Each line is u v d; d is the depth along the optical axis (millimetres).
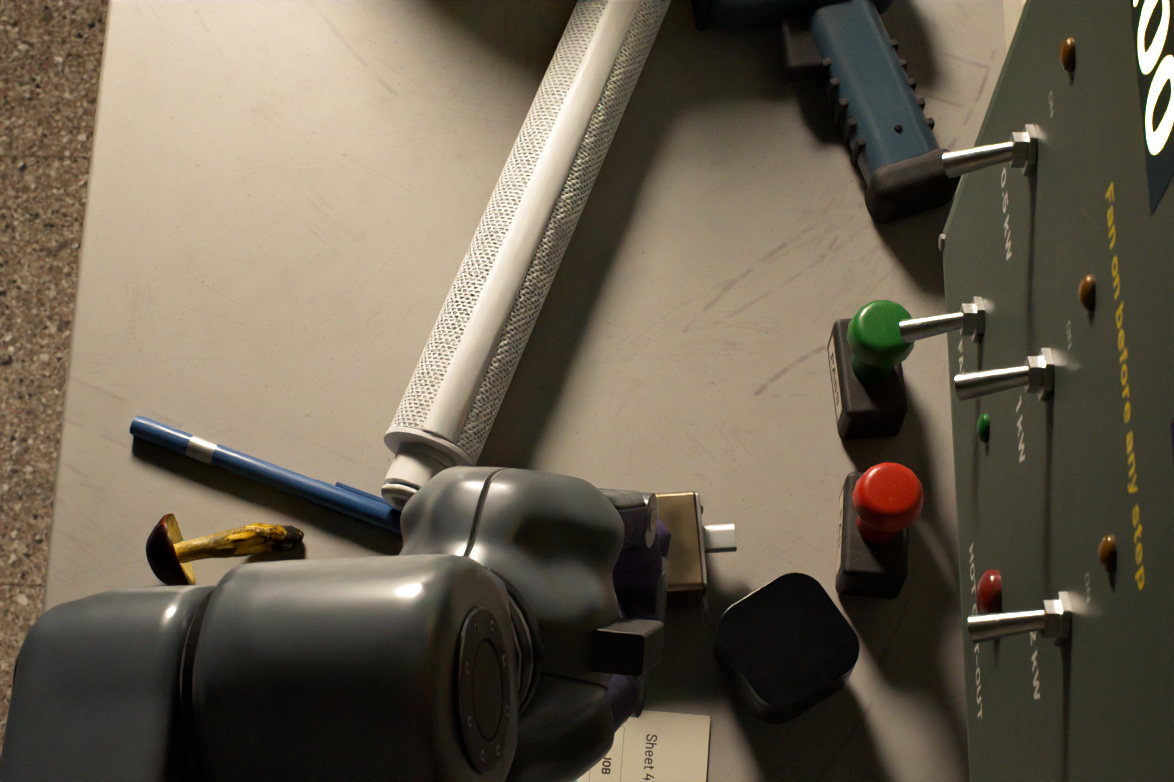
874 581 1014
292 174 1111
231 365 1071
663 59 1140
